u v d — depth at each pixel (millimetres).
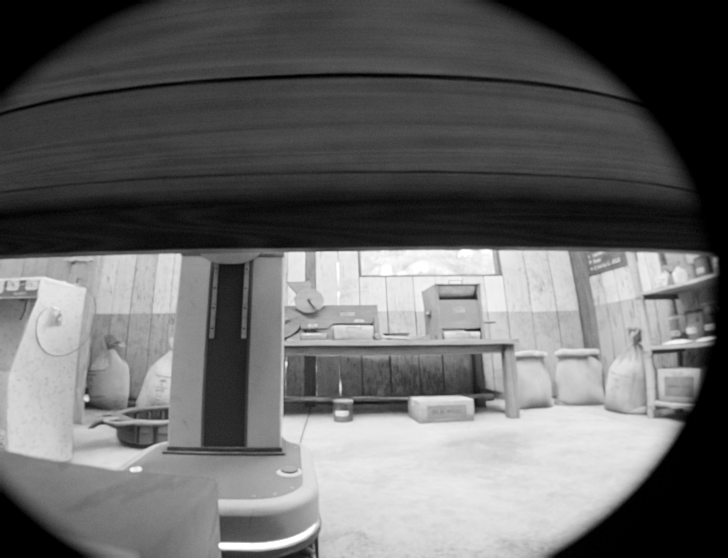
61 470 252
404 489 1008
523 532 677
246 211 474
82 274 1940
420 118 299
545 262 2842
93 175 390
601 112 267
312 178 414
